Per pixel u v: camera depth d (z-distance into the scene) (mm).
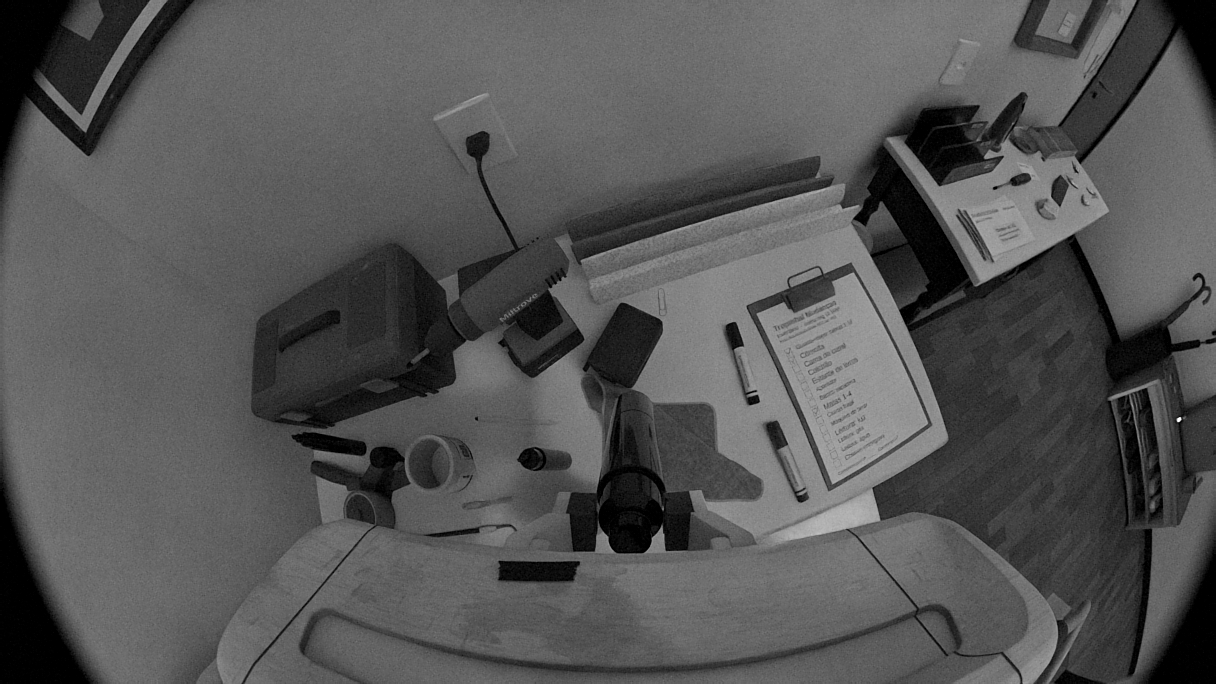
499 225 663
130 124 153
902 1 345
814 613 61
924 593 56
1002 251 500
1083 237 1094
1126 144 556
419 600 66
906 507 1037
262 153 334
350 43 279
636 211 645
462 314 419
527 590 75
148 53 109
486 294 420
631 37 395
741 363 563
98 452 156
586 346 623
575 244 617
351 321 491
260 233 443
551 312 523
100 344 197
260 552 415
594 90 461
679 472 528
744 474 513
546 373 616
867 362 546
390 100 370
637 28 384
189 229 347
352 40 277
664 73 459
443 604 66
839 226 627
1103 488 742
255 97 265
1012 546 848
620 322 576
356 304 500
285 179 390
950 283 607
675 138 583
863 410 521
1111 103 465
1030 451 967
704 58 445
